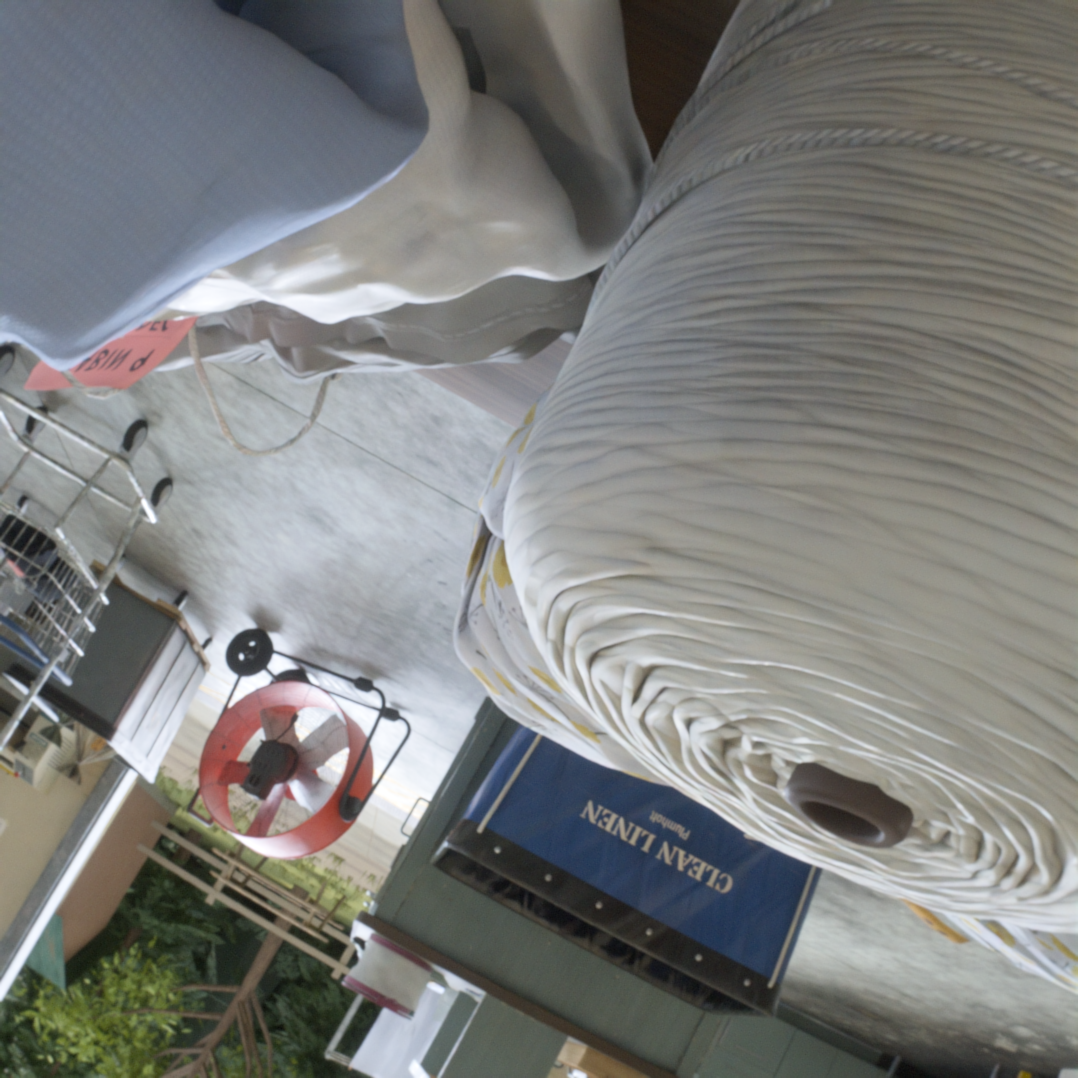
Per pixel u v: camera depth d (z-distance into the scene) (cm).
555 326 33.0
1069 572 12.1
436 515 276.5
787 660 14.5
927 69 15.1
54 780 662.6
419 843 287.2
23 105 8.5
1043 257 13.2
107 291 10.2
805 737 15.8
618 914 234.5
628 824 242.6
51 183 9.1
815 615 13.7
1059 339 12.8
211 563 420.6
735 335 14.6
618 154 21.8
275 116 10.1
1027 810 14.7
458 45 18.9
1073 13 14.8
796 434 13.3
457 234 21.1
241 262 21.4
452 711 425.9
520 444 35.6
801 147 15.7
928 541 12.6
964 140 14.1
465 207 20.1
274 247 20.4
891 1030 567.4
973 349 12.9
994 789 14.5
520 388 50.8
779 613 14.0
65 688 447.0
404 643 381.4
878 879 20.3
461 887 286.4
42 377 34.8
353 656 429.8
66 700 444.5
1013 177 13.8
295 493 312.1
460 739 457.4
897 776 15.7
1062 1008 383.3
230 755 469.6
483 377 51.5
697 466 14.2
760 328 14.4
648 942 233.1
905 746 14.5
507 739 301.2
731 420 13.9
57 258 9.7
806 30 17.3
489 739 299.1
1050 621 12.3
